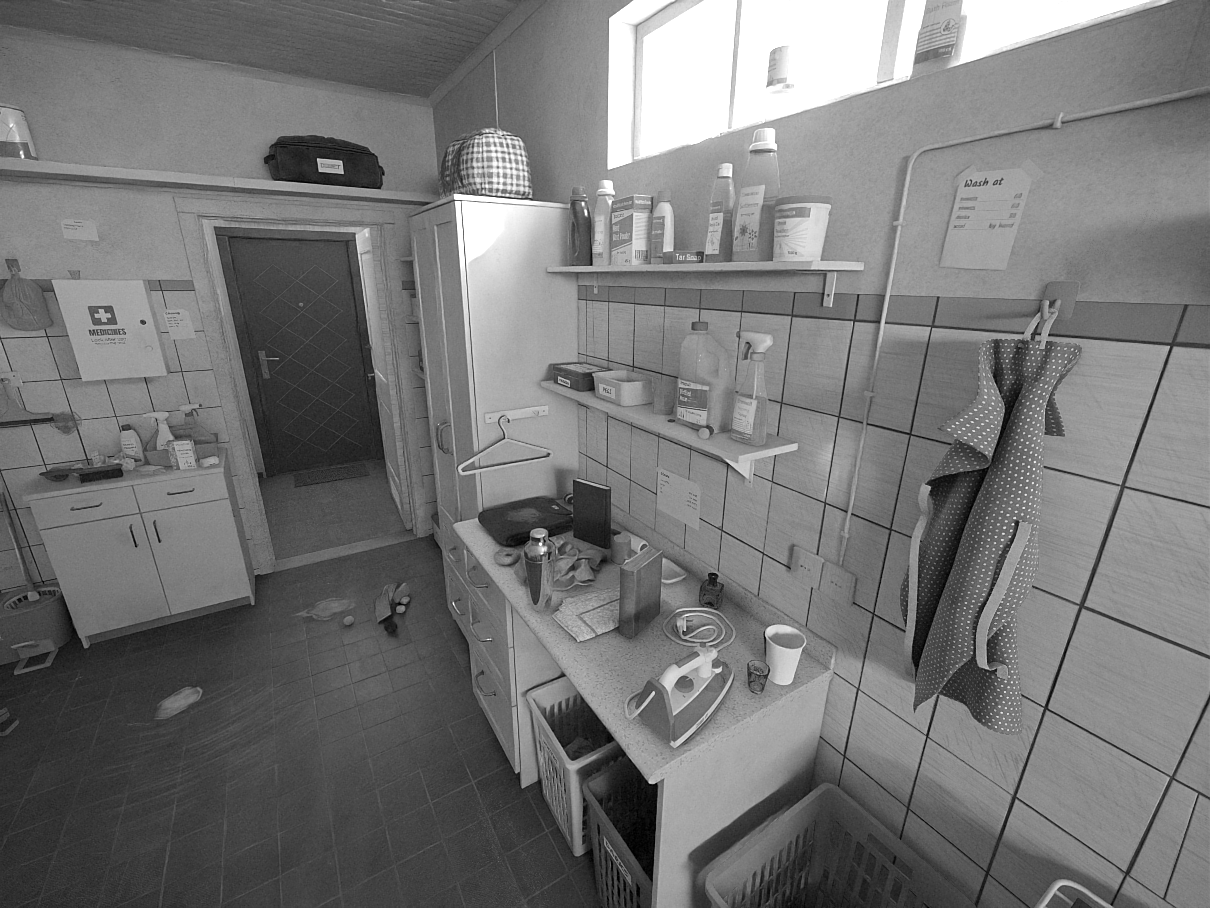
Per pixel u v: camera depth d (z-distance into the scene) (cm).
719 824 119.7
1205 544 71.5
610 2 157.8
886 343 104.0
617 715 112.9
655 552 140.4
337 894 159.1
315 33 222.1
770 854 119.4
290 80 270.1
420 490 366.4
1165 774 79.0
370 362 503.9
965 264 90.1
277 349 465.0
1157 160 69.5
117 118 242.9
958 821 107.5
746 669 126.5
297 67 258.6
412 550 358.6
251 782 194.0
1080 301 78.3
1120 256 74.0
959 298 91.8
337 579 323.8
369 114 292.6
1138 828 82.7
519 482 210.8
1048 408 83.1
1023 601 84.2
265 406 472.9
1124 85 70.9
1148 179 70.5
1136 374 74.5
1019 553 80.6
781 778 129.6
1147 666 78.7
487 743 210.9
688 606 150.5
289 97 272.7
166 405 281.2
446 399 217.7
